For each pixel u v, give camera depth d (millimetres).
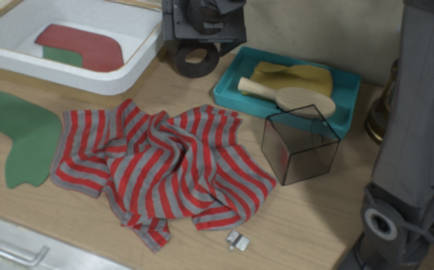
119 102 667
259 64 750
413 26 295
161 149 581
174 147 589
